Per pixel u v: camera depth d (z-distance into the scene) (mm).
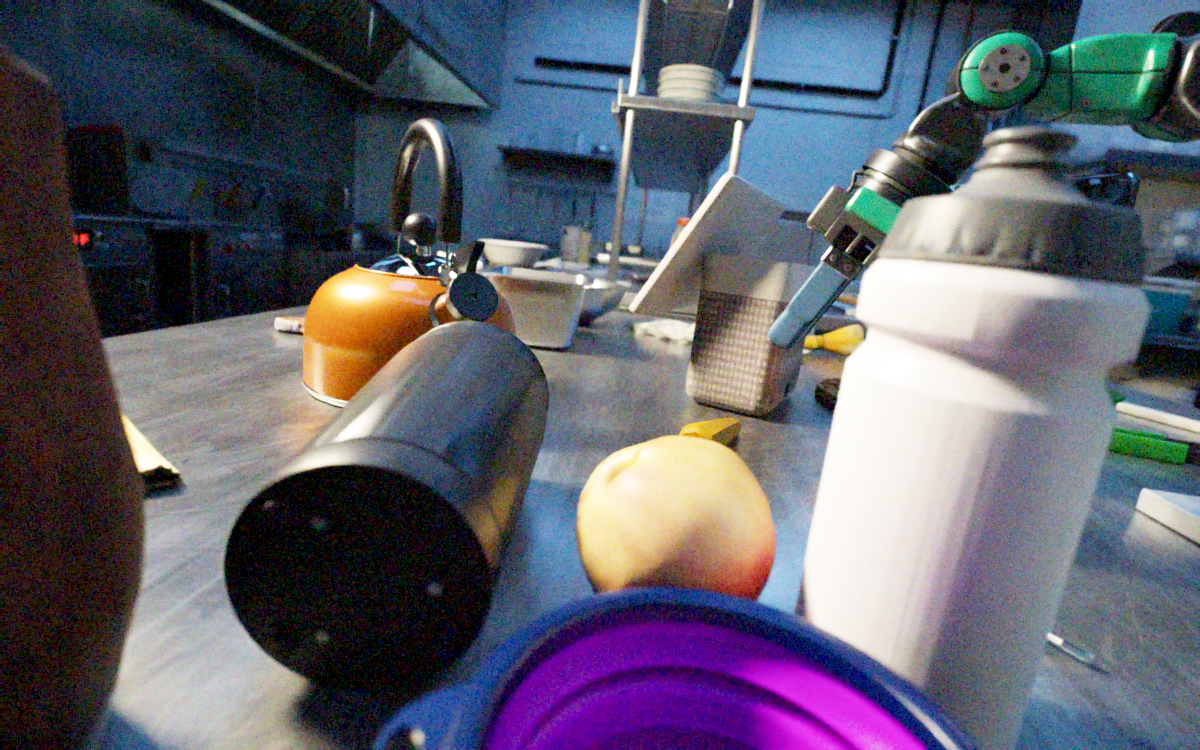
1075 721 216
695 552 196
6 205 107
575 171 4925
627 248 2722
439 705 133
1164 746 208
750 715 178
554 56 4763
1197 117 281
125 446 144
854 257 358
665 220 4929
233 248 2535
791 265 538
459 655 188
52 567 116
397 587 180
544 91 4824
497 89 4617
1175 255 2724
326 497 172
